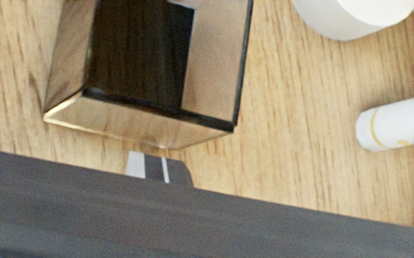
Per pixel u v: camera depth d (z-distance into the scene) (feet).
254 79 1.620
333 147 1.673
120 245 0.330
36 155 1.437
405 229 0.409
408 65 1.770
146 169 0.560
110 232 0.337
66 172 0.384
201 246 0.343
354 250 0.372
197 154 1.556
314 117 1.663
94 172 0.392
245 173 1.590
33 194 0.354
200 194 0.395
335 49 1.701
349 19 1.586
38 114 1.447
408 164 1.741
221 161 1.573
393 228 0.407
